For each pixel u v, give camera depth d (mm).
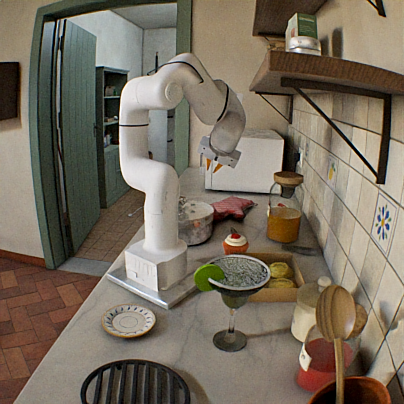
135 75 5502
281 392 454
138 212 3823
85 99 2937
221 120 838
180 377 479
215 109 767
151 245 764
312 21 736
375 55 540
